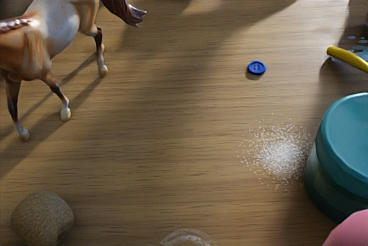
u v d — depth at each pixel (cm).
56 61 49.9
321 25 51.6
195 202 37.5
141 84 46.9
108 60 49.6
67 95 46.4
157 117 43.8
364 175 29.2
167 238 35.6
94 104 45.4
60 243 35.8
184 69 48.0
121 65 48.9
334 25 51.5
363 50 48.4
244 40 50.6
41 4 36.9
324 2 54.4
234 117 43.3
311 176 35.3
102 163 40.6
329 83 45.6
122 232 36.1
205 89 46.0
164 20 53.7
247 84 46.1
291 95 44.8
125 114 44.3
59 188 39.1
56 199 34.9
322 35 50.5
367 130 31.7
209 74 47.3
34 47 35.2
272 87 45.7
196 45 50.5
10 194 39.0
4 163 41.2
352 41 49.6
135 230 36.2
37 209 33.6
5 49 32.9
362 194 30.5
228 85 46.2
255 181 38.6
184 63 48.6
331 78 46.1
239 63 48.2
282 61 48.1
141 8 55.5
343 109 33.0
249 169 39.4
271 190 37.9
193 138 41.9
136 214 37.1
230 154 40.5
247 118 43.2
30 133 43.3
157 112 44.3
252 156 40.3
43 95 46.6
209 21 53.1
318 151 32.4
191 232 35.8
